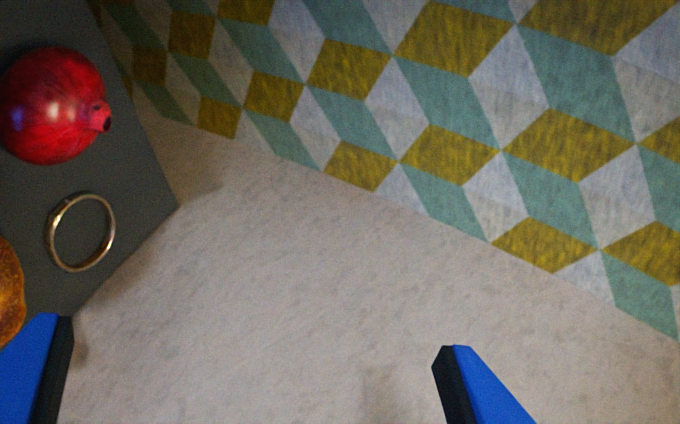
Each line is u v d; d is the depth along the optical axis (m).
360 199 0.489
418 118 0.385
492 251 0.454
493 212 0.423
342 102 0.413
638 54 0.247
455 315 0.431
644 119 0.279
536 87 0.306
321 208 0.488
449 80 0.339
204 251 0.479
